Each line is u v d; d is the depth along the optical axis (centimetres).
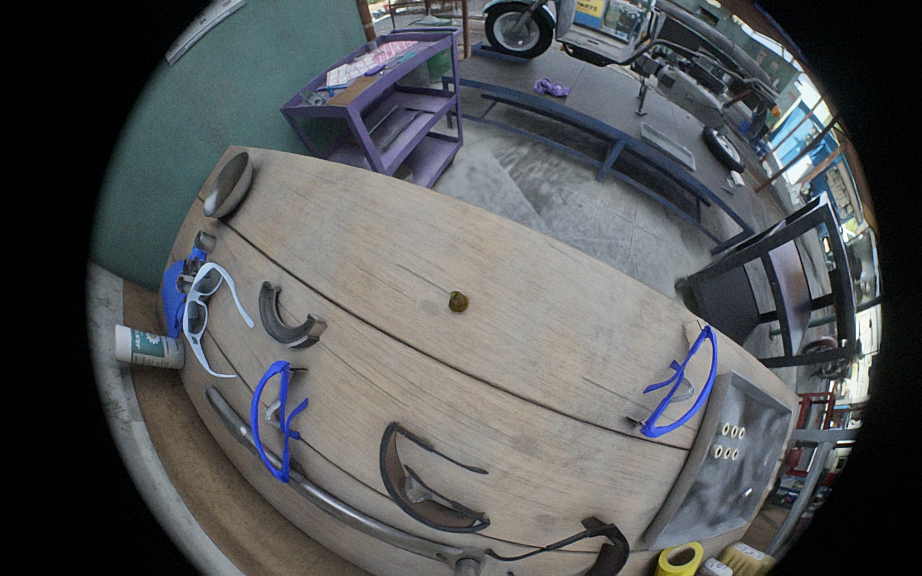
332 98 51.4
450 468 21.2
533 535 18.9
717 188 86.6
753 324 91.2
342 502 19.2
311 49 44.0
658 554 15.8
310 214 28.0
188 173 28.7
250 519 11.9
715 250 117.6
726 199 85.3
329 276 25.9
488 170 130.4
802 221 28.2
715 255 122.7
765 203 146.5
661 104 103.4
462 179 128.5
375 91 49.3
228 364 22.4
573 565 17.0
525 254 26.9
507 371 23.9
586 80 102.4
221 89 23.1
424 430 22.2
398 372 23.6
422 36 60.0
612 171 121.4
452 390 23.3
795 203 181.9
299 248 26.8
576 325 25.1
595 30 226.8
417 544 17.0
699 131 100.3
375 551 17.3
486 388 23.4
